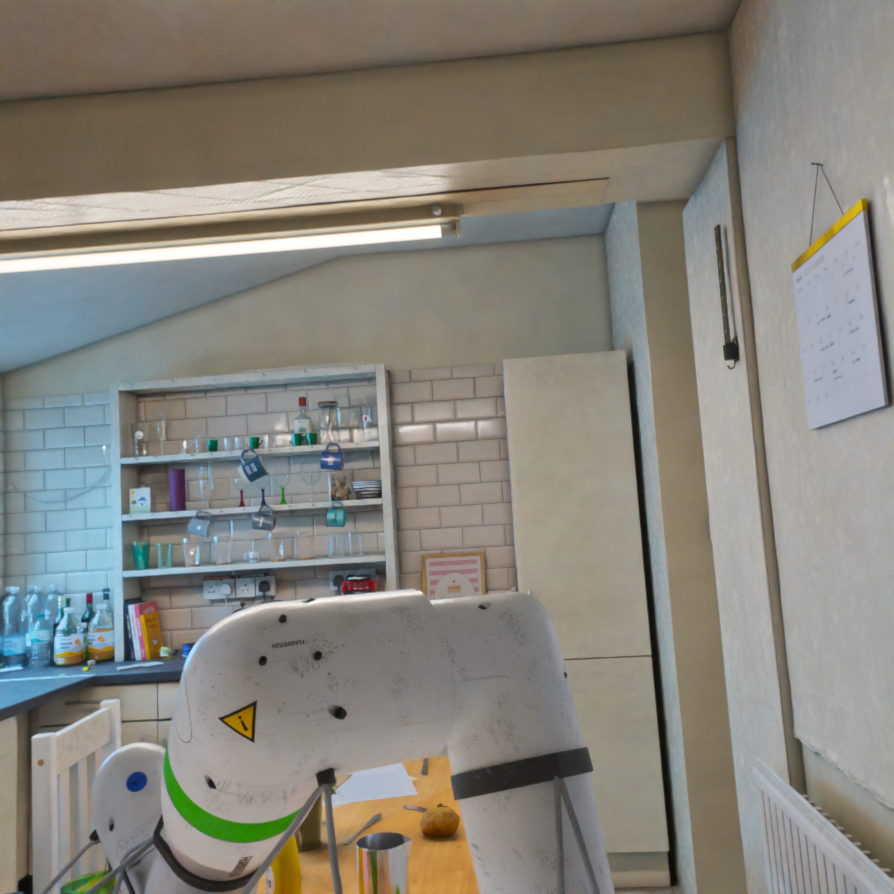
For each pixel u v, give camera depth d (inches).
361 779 89.32
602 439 132.59
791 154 58.71
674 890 126.96
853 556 52.68
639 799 127.10
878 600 49.64
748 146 68.06
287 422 158.91
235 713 20.96
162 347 162.40
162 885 30.01
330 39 69.70
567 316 156.89
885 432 47.23
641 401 128.67
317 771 22.25
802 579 62.18
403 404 157.50
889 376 46.32
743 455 71.96
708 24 71.06
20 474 161.89
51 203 76.54
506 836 23.18
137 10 64.76
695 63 72.01
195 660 21.89
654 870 128.43
